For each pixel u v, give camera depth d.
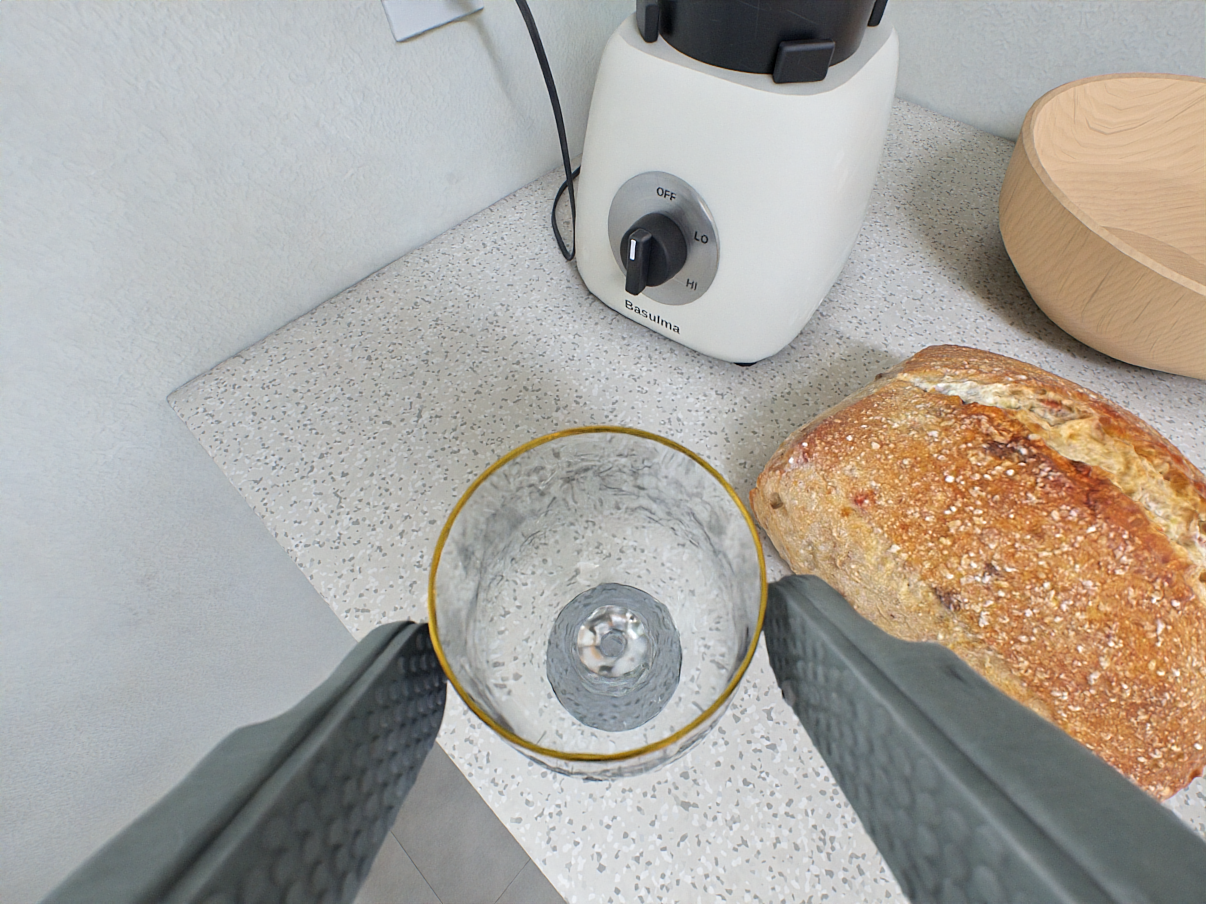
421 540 0.265
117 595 0.374
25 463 0.282
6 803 0.410
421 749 0.087
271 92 0.266
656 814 0.207
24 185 0.220
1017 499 0.172
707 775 0.214
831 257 0.280
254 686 0.571
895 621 0.190
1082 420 0.184
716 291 0.273
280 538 0.265
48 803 0.444
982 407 0.192
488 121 0.370
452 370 0.322
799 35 0.202
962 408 0.196
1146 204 0.380
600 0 0.379
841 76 0.214
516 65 0.360
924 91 0.491
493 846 0.926
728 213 0.240
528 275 0.367
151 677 0.447
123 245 0.258
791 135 0.212
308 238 0.324
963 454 0.185
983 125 0.477
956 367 0.221
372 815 0.071
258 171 0.282
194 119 0.249
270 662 0.567
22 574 0.315
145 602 0.396
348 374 0.319
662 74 0.221
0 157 0.211
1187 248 0.371
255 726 0.065
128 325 0.280
